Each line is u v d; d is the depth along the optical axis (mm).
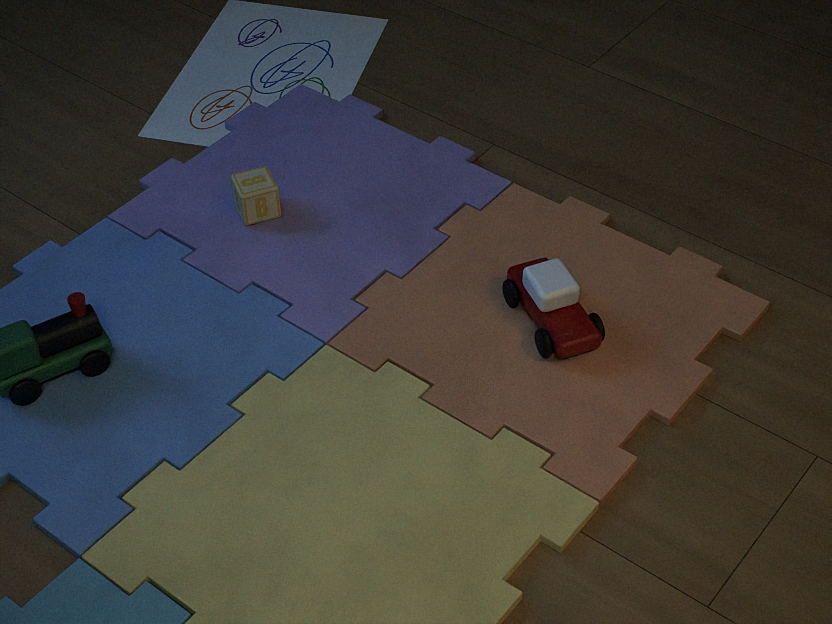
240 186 1311
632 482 1100
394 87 1518
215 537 1053
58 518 1068
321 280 1269
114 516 1069
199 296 1255
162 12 1642
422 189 1367
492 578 1022
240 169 1395
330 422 1139
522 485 1087
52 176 1407
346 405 1153
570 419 1138
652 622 1003
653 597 1019
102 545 1049
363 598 1010
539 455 1110
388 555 1038
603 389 1163
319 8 1644
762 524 1068
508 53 1566
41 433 1134
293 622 995
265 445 1121
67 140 1453
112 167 1417
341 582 1021
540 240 1308
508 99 1498
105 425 1140
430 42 1585
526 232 1317
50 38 1602
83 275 1279
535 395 1159
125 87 1525
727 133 1447
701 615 1007
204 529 1059
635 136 1445
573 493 1080
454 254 1294
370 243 1307
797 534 1060
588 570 1038
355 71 1542
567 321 1184
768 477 1102
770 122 1461
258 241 1311
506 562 1032
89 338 1166
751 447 1126
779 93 1500
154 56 1571
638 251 1294
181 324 1228
